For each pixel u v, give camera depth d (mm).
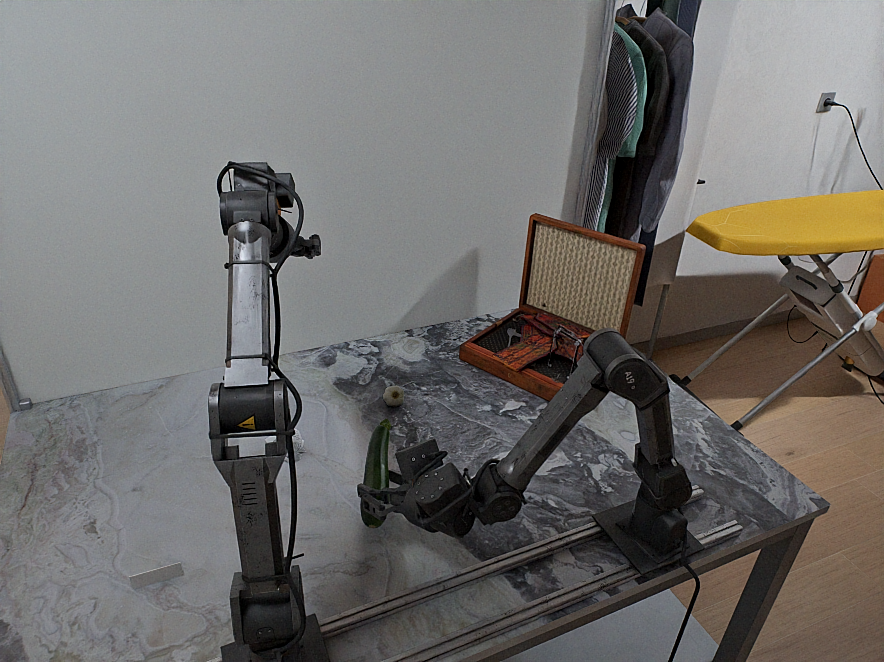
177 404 1414
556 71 1538
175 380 1491
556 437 915
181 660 910
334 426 1368
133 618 964
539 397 1485
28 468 1227
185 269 1394
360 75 1349
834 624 1899
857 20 2671
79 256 1291
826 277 2347
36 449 1273
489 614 992
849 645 1842
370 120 1405
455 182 1570
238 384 722
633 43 1811
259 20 1220
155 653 918
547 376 1505
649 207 2091
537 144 1615
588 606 1012
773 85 2665
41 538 1085
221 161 1316
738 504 1214
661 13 1917
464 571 1035
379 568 1058
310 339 1615
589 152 1670
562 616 993
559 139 1636
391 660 900
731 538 1141
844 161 3073
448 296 1732
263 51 1249
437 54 1396
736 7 2076
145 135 1234
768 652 1814
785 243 2149
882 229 2281
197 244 1379
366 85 1365
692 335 3256
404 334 1708
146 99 1205
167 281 1391
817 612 1933
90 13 1107
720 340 3312
